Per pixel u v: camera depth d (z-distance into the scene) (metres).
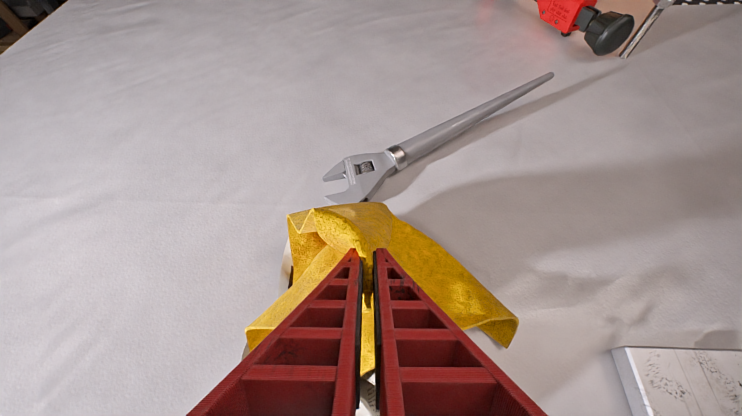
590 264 0.235
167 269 0.243
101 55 0.424
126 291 0.234
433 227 0.257
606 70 0.371
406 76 0.374
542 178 0.282
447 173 0.288
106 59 0.418
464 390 0.056
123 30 0.462
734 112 0.325
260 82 0.376
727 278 0.225
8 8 1.089
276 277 0.237
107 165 0.307
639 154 0.295
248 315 0.221
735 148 0.296
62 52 0.433
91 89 0.380
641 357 0.184
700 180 0.276
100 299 0.231
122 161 0.310
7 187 0.295
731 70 0.366
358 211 0.181
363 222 0.151
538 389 0.191
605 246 0.243
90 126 0.341
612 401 0.186
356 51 0.408
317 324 0.079
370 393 0.174
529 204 0.267
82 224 0.269
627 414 0.182
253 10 0.482
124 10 0.500
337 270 0.096
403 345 0.067
